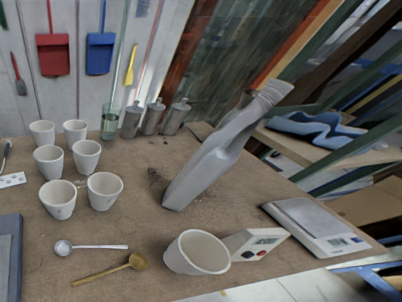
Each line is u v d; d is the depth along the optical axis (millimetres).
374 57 1326
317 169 395
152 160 452
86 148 398
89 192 295
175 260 232
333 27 345
